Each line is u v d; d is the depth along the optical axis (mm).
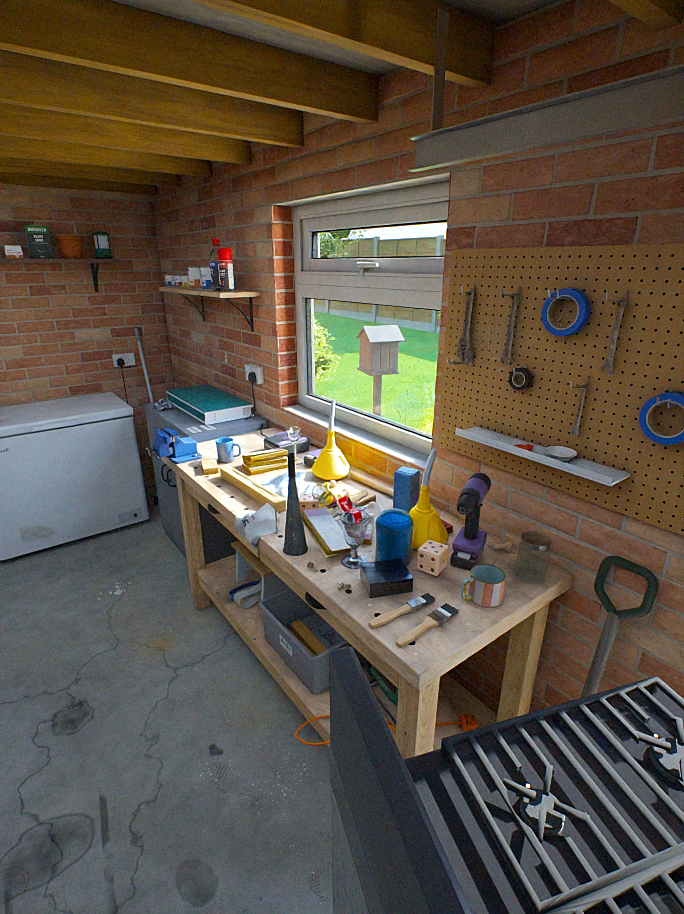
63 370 3393
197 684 2135
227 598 2298
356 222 1988
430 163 1047
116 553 3103
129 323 3558
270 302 2423
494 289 1380
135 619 2526
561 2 1109
